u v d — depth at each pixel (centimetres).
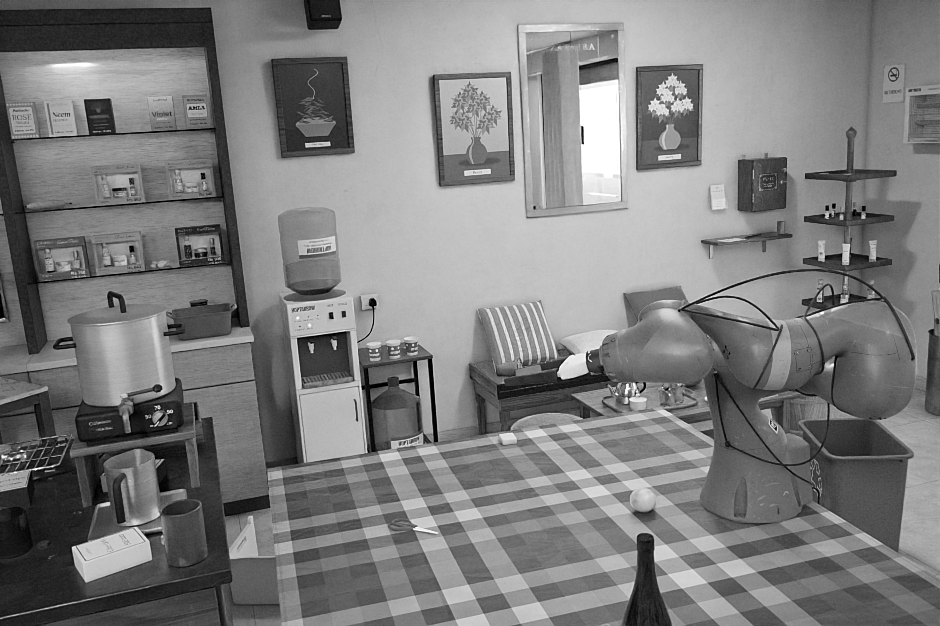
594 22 442.9
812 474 314.2
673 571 177.8
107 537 160.1
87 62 367.4
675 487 218.4
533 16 431.3
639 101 456.6
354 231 421.6
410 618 166.5
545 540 194.6
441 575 182.0
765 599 165.4
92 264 383.2
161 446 216.9
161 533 169.3
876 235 518.0
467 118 427.4
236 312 408.5
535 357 439.5
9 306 375.2
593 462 237.8
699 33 464.4
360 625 165.2
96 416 180.0
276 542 201.8
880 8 493.2
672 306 160.1
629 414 275.2
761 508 195.9
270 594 309.4
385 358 408.6
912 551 319.9
